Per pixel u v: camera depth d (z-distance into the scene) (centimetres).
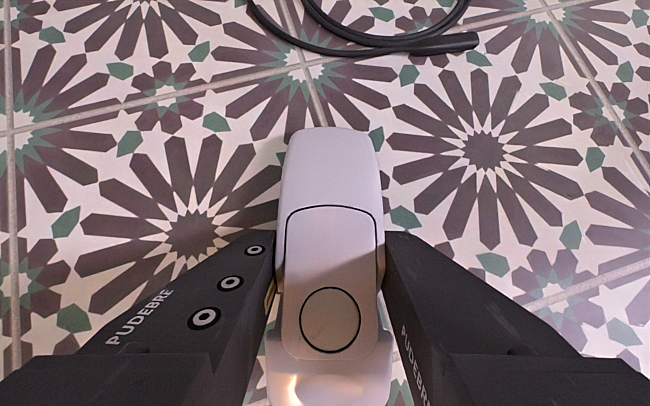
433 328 6.6
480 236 14.0
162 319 6.9
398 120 15.6
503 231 14.2
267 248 10.4
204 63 16.1
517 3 18.2
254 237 11.4
